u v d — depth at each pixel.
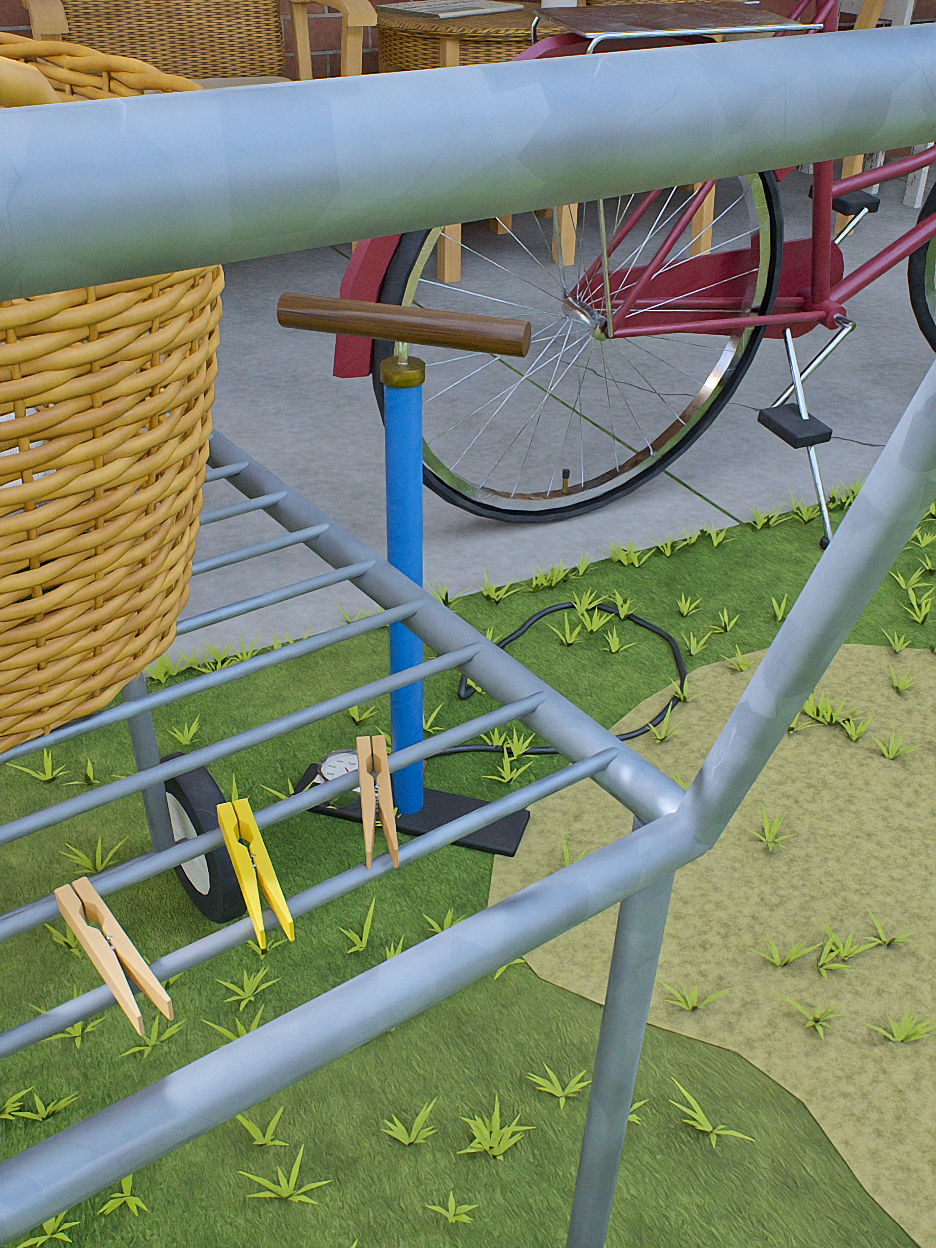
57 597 0.485
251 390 2.333
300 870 1.255
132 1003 0.405
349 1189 0.960
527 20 2.728
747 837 1.306
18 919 0.450
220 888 1.111
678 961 1.160
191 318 0.495
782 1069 1.059
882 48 0.214
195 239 0.152
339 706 0.567
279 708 1.487
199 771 1.126
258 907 0.442
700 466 2.086
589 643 1.621
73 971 1.138
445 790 1.365
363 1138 0.998
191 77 2.784
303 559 1.792
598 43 1.478
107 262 0.148
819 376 2.451
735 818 1.332
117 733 1.440
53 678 0.512
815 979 1.144
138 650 0.555
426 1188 0.962
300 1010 0.420
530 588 1.720
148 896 1.220
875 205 1.961
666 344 2.591
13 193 0.136
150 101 0.147
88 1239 0.922
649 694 1.526
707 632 1.649
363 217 0.165
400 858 0.482
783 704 0.435
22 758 1.398
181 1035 1.080
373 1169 0.975
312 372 2.418
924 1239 0.932
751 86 0.195
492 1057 1.067
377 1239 0.926
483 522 1.900
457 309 2.758
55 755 1.404
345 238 0.168
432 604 0.641
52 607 0.486
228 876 1.103
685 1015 1.106
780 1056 1.071
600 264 1.731
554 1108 1.025
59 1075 1.043
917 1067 1.064
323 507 1.932
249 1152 0.985
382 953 1.164
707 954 1.168
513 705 0.566
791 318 1.852
